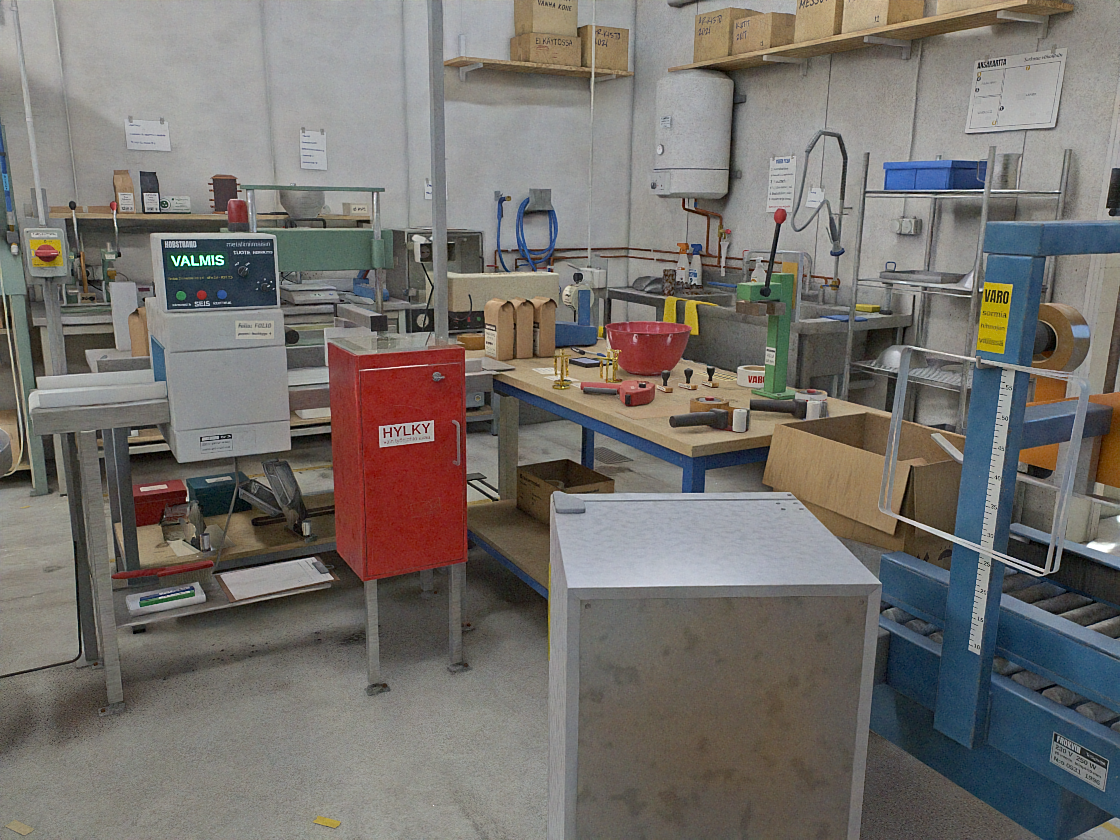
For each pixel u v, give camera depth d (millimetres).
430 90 3228
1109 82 3634
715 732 1461
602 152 6348
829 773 1492
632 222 6530
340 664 2902
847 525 2065
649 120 6235
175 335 2439
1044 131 3873
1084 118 3728
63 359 2694
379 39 5472
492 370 3047
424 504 2670
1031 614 1644
